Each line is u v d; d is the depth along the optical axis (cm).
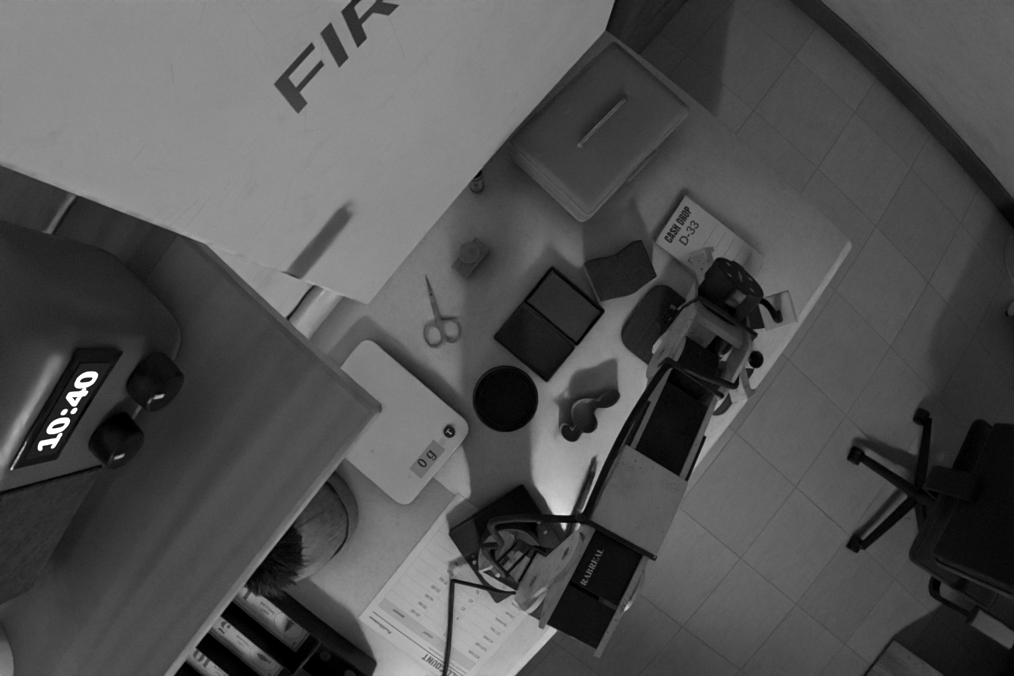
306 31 18.1
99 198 15.0
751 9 187.1
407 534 90.3
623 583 46.1
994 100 150.8
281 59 18.1
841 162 185.2
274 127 20.7
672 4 166.3
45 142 11.8
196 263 31.0
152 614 30.3
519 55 38.6
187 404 30.7
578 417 91.0
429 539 90.2
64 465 24.0
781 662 179.0
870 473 181.3
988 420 181.9
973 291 183.6
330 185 28.8
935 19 145.9
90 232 31.1
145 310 25.8
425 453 88.9
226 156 19.4
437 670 89.3
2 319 18.4
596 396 91.1
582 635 44.1
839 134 185.5
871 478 181.3
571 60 51.5
